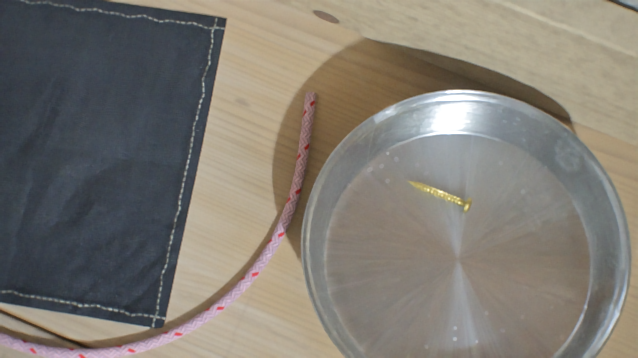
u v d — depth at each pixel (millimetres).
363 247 618
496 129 628
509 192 627
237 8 662
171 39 656
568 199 627
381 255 618
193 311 621
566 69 594
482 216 624
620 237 594
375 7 618
